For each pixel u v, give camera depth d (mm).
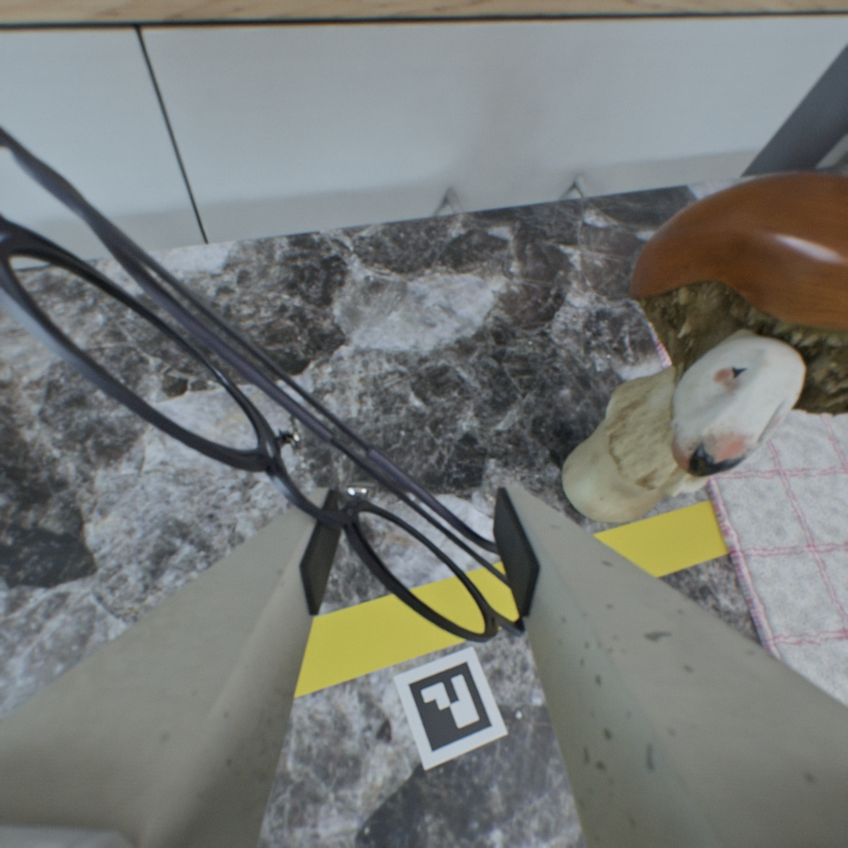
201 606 56
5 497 210
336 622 210
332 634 208
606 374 279
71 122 252
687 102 354
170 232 325
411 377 261
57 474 217
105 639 196
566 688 57
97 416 229
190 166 290
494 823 191
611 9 279
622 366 283
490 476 246
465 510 237
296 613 70
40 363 235
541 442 257
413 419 252
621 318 297
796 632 233
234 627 52
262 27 240
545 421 262
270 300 267
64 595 200
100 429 227
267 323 261
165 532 214
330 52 258
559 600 60
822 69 363
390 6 246
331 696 199
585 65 306
